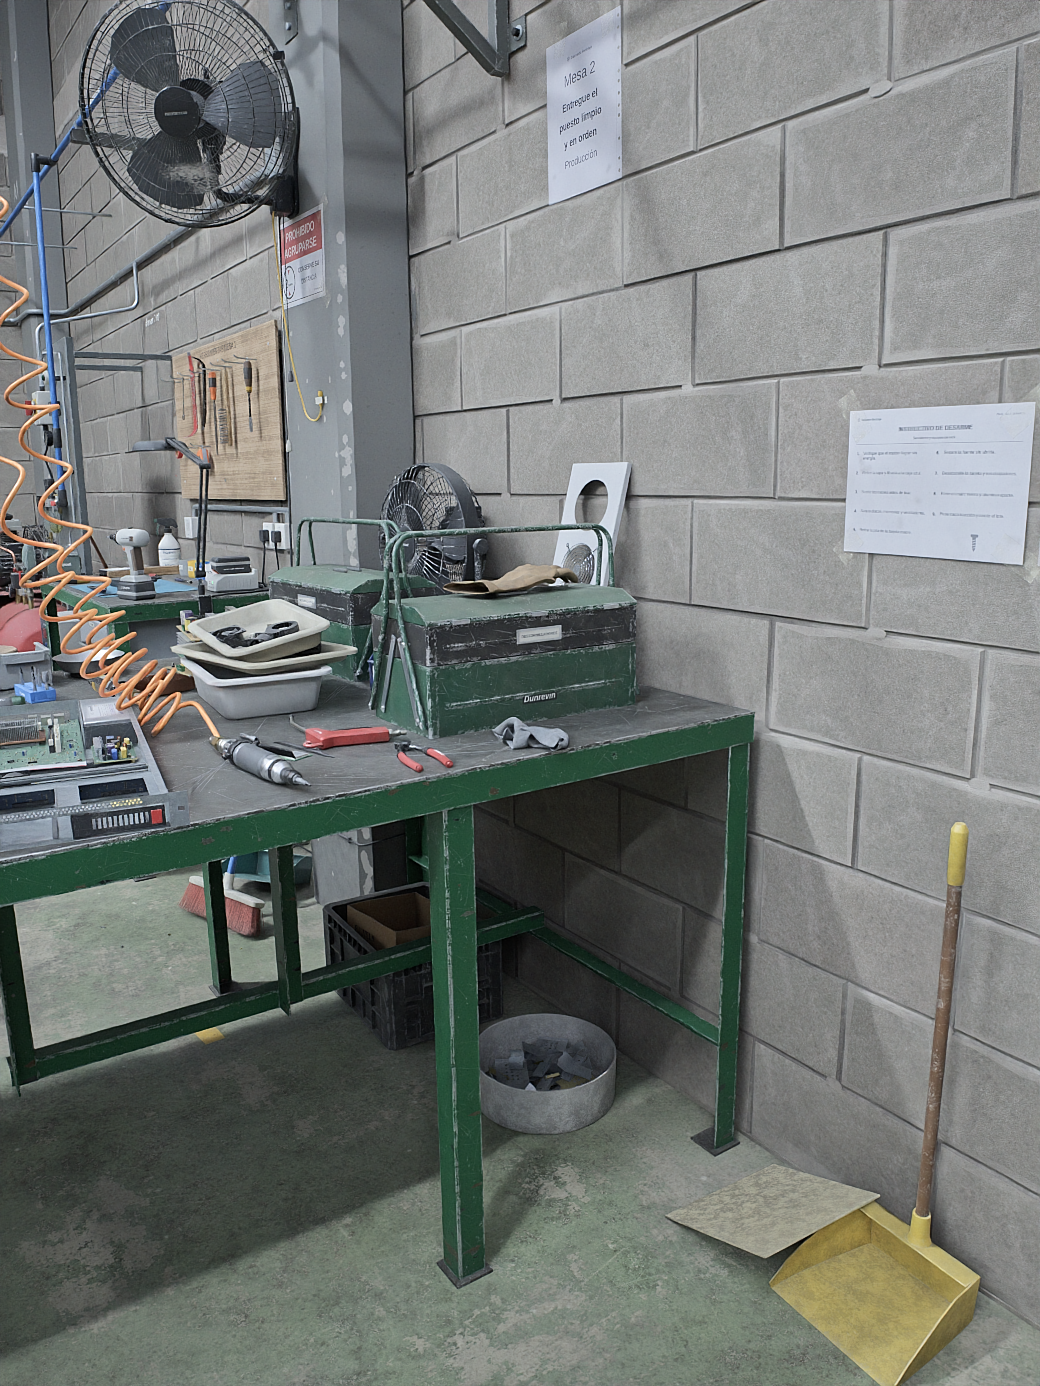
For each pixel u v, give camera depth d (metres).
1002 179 1.319
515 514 2.354
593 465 2.078
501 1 2.106
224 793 1.354
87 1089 2.155
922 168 1.412
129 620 3.153
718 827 1.933
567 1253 1.680
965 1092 1.550
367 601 2.067
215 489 3.954
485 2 2.192
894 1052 1.655
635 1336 1.506
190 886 3.049
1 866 1.121
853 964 1.704
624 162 1.903
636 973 2.209
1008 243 1.326
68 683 2.116
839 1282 1.593
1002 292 1.342
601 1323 1.532
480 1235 1.623
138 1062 2.259
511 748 1.554
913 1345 1.464
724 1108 1.922
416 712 1.640
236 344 3.581
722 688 1.878
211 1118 2.056
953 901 1.442
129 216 4.596
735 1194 1.786
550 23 2.023
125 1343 1.495
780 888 1.820
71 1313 1.551
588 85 1.949
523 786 1.516
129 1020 2.439
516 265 2.226
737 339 1.738
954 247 1.390
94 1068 2.234
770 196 1.635
